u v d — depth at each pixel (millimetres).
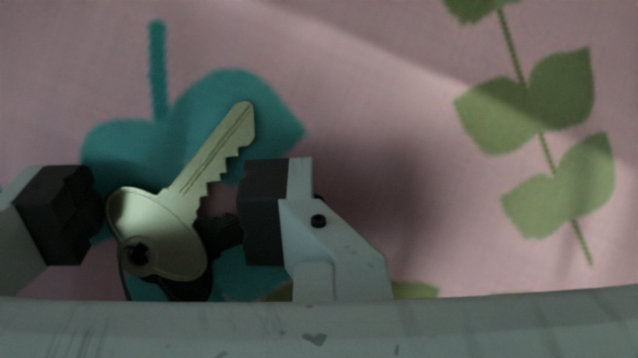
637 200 111
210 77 102
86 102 102
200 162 100
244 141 101
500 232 110
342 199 107
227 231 104
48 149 103
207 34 101
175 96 103
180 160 104
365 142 106
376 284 59
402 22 103
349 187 107
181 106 103
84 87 101
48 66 100
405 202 108
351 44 103
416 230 109
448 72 105
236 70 102
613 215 111
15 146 102
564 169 109
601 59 106
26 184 85
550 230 111
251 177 85
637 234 112
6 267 80
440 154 107
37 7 98
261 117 104
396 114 105
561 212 110
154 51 101
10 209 79
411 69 104
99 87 101
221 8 101
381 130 106
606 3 104
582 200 110
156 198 100
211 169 101
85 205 95
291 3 101
